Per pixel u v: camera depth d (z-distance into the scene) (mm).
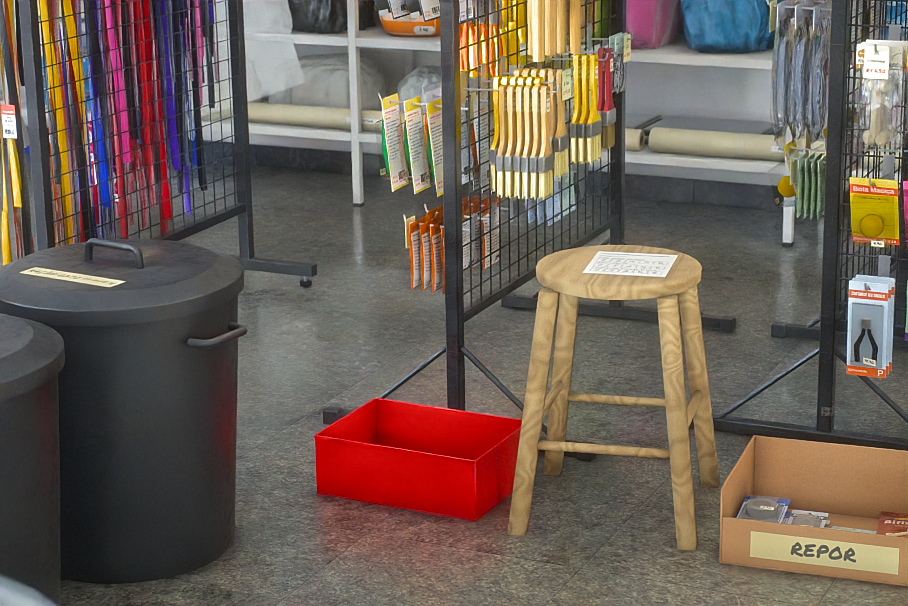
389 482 3729
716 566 3455
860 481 3632
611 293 3457
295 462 3979
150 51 4842
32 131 4398
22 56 4431
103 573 3415
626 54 4512
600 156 4310
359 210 6065
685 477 3505
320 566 3481
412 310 5009
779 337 4735
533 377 3546
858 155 3848
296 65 6068
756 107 5931
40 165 4413
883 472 3613
